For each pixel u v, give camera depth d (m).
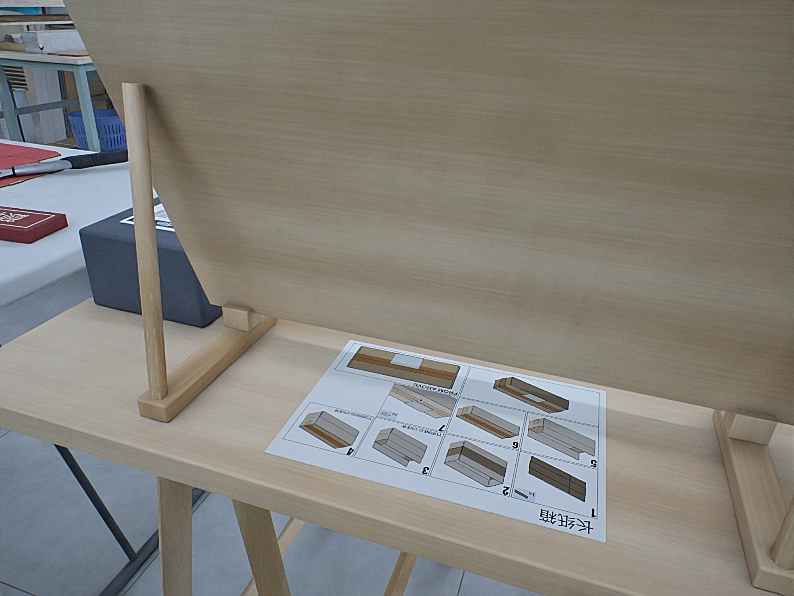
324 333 0.512
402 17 0.261
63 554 1.193
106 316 0.525
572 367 0.403
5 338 1.909
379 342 0.502
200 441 0.384
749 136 0.251
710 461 0.384
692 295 0.324
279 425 0.401
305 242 0.395
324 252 0.397
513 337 0.399
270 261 0.423
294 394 0.433
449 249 0.357
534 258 0.341
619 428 0.411
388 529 0.334
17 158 1.094
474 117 0.286
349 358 0.477
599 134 0.272
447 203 0.331
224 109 0.332
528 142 0.287
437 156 0.310
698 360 0.359
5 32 5.152
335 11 0.269
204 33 0.299
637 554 0.317
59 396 0.421
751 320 0.324
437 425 0.406
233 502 0.486
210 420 0.403
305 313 0.458
